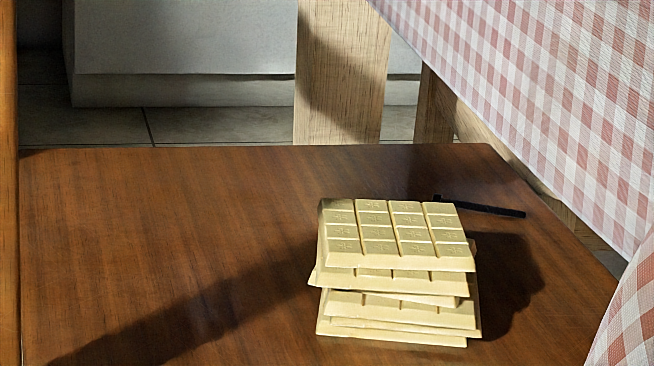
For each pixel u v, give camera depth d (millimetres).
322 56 1205
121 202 952
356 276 776
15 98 608
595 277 890
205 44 2456
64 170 1000
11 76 603
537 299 854
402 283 775
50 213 926
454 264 786
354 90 1224
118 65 2435
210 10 2435
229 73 2486
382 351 779
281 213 953
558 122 522
